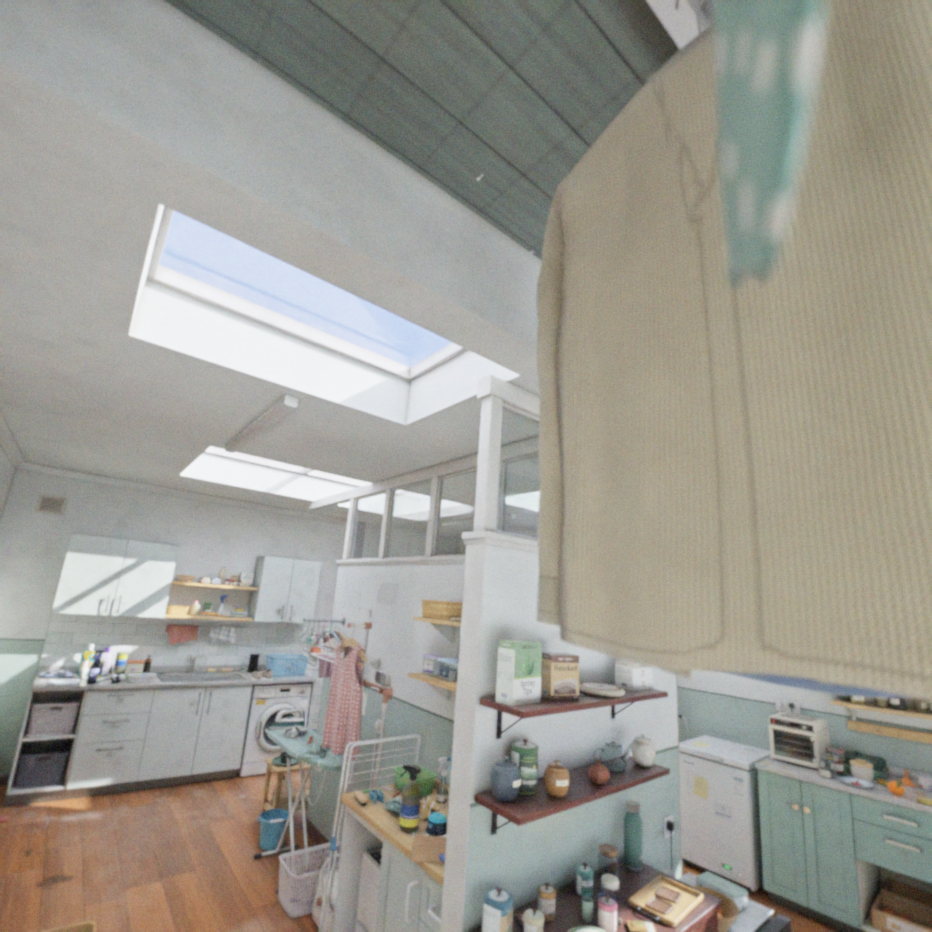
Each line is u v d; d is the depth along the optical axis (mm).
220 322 2052
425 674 2653
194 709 4296
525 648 1606
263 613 5082
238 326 2099
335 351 2381
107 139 812
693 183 469
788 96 82
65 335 1852
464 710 1641
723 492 386
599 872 1827
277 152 970
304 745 3164
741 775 3271
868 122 355
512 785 1489
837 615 303
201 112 879
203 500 5155
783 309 377
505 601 1775
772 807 3086
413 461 3290
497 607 1745
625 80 957
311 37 918
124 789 3921
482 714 1623
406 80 991
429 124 1085
